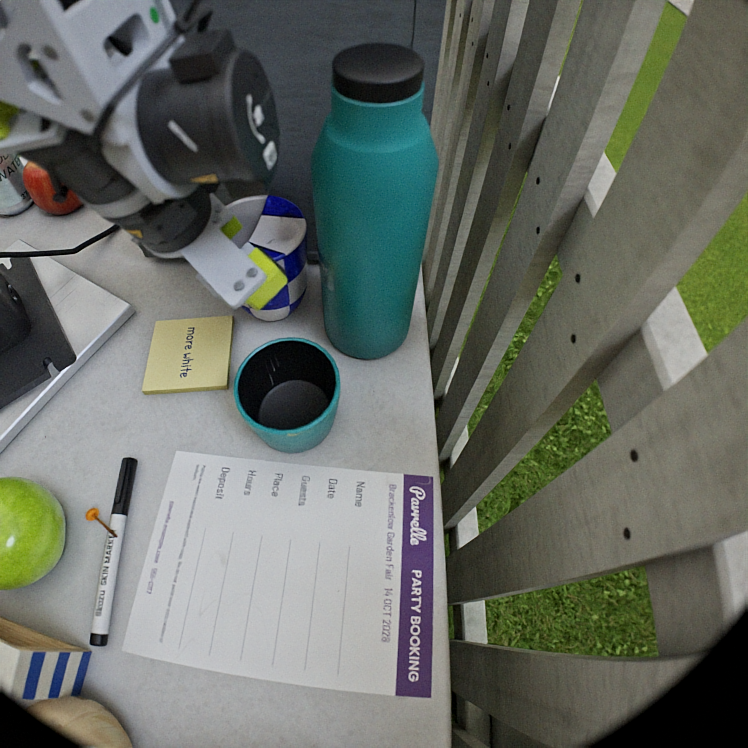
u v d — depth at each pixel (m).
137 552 0.314
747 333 0.149
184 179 0.204
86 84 0.151
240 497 0.338
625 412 0.260
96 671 0.264
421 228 0.295
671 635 0.189
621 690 0.195
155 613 0.289
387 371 0.401
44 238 0.526
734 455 0.151
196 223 0.274
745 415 0.148
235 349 0.421
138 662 0.269
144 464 0.355
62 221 0.544
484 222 0.528
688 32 0.174
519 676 0.339
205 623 0.285
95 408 0.387
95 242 0.517
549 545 0.314
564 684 0.260
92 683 0.259
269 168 0.210
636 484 0.215
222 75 0.172
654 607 0.209
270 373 0.375
